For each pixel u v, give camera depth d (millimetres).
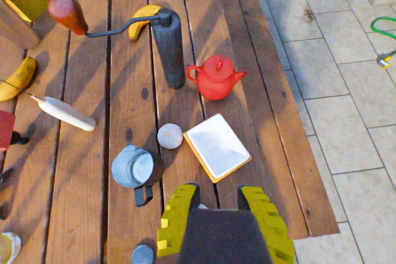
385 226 960
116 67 411
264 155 652
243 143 351
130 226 306
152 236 301
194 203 119
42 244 300
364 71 1272
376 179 1037
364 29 1395
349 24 1412
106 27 452
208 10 465
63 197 323
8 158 347
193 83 396
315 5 1482
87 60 419
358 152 1089
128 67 411
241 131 359
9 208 318
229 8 887
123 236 302
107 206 337
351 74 1265
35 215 314
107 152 365
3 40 440
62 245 299
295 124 689
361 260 912
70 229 306
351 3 1485
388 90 1222
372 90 1223
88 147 352
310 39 1370
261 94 732
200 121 367
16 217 313
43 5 465
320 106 1189
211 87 317
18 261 292
